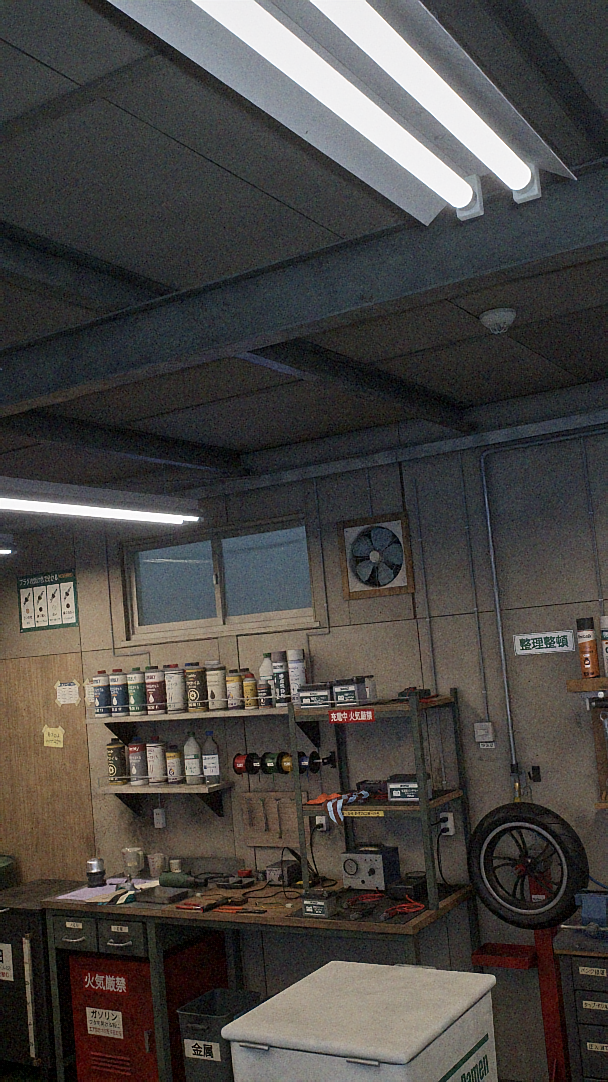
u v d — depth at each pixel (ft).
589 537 12.968
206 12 3.118
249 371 11.130
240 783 15.548
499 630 13.397
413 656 14.163
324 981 7.875
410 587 14.195
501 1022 13.342
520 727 13.349
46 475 16.073
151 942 13.914
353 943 14.489
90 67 5.189
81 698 17.261
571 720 13.010
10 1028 15.244
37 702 17.780
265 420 13.593
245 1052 7.005
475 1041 7.295
